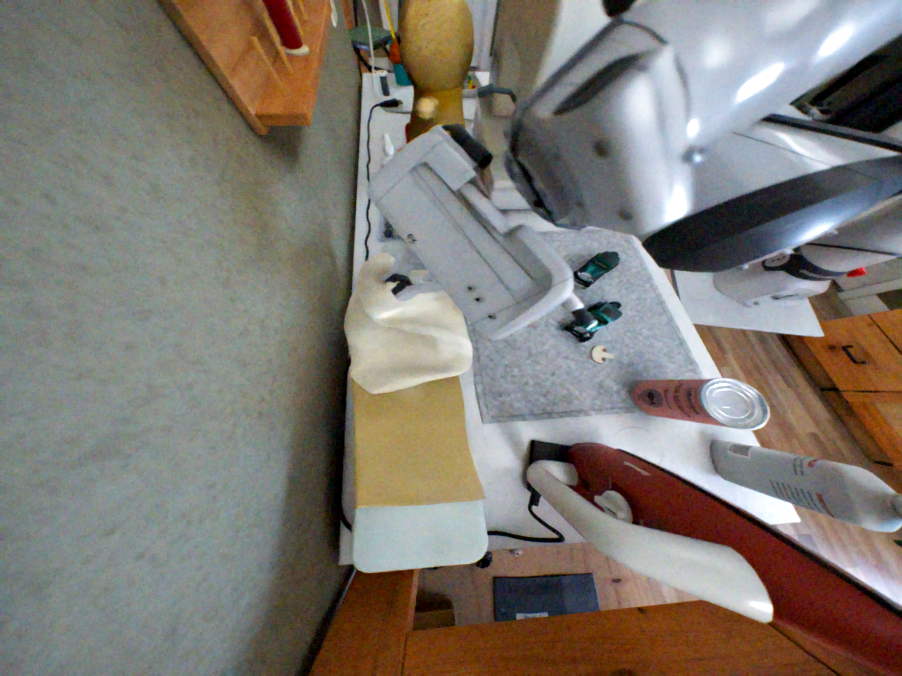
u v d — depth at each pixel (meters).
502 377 0.368
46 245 0.099
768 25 0.077
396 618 0.255
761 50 0.081
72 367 0.102
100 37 0.123
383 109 0.643
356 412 0.237
